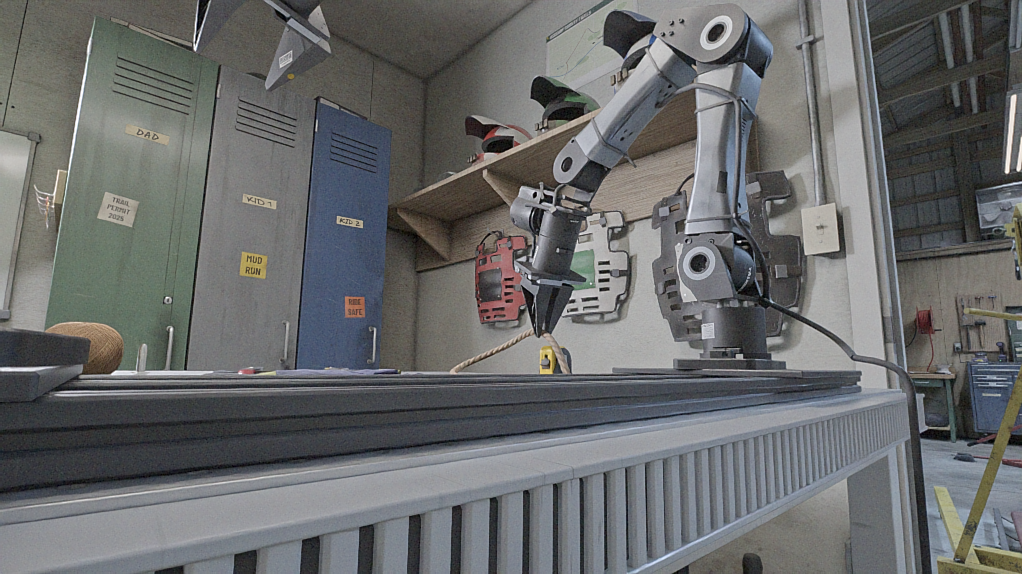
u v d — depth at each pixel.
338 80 2.208
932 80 4.463
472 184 1.745
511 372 1.845
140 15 1.680
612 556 0.159
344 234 1.677
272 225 1.507
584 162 0.674
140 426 0.113
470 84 2.264
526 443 0.175
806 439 0.290
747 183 1.179
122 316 1.220
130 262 1.243
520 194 0.788
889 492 0.589
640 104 0.620
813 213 1.100
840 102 1.106
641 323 1.451
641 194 1.477
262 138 1.510
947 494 2.578
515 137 1.673
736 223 0.495
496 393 0.185
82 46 1.557
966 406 5.758
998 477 3.668
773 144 1.223
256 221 1.475
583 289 1.527
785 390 0.394
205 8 0.495
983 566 1.632
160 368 1.268
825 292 1.103
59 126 1.499
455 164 2.282
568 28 1.817
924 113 6.543
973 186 5.933
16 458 0.097
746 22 0.498
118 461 0.108
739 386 0.328
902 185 6.612
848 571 0.976
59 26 1.519
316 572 0.098
